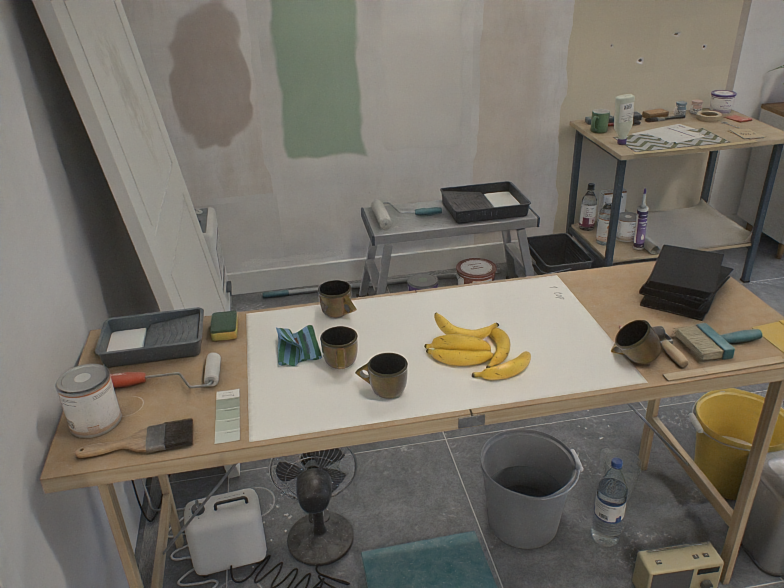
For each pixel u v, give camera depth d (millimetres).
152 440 1474
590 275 2065
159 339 1795
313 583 2121
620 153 3092
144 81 2561
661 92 3584
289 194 3474
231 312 1888
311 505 2032
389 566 2057
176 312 1869
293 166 3410
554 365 1686
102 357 1717
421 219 3188
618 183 3181
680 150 3108
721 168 3874
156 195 2286
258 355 1764
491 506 2196
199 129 3244
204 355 1772
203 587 2123
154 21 2997
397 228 3111
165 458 1453
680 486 2411
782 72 3666
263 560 2193
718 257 1951
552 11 3287
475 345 1694
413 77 3312
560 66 3420
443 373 1673
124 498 2197
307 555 2186
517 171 3644
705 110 3607
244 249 3569
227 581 2139
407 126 3420
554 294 1976
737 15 3465
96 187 2319
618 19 3364
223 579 2145
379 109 3355
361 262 3708
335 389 1633
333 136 3375
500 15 3251
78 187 2105
